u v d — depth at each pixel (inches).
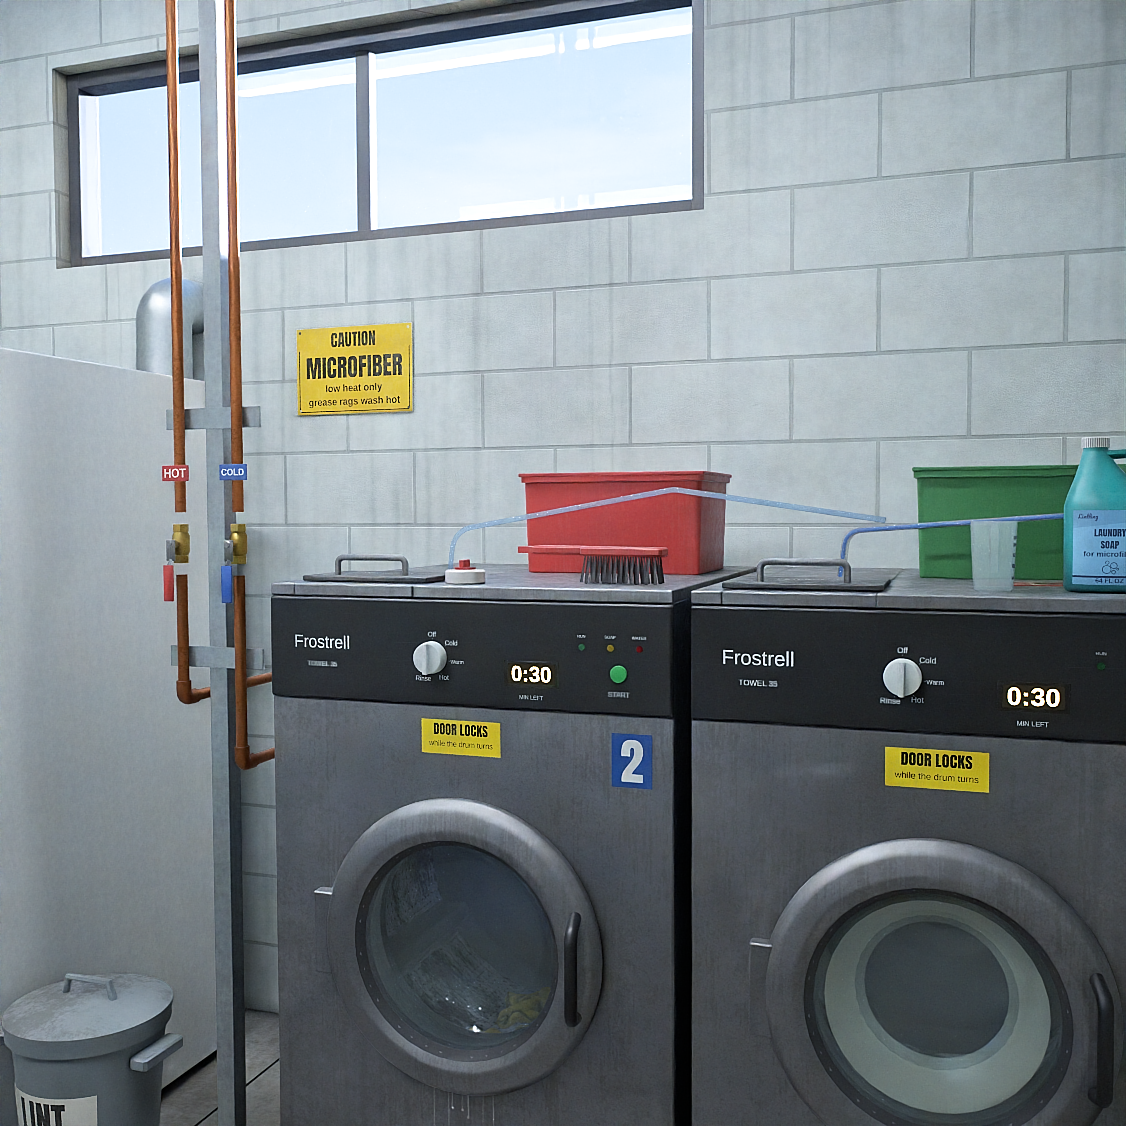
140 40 133.15
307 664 83.07
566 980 73.66
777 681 71.93
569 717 76.84
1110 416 101.28
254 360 129.89
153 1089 91.99
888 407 107.44
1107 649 65.64
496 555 121.13
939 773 69.16
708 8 111.41
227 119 84.54
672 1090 75.60
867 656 70.05
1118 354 100.87
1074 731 66.39
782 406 110.66
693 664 73.65
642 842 75.52
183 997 115.95
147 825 110.60
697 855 74.33
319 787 83.44
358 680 81.74
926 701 69.03
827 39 107.87
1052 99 101.76
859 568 99.90
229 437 87.98
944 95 104.69
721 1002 74.21
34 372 96.69
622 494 92.82
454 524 122.58
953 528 84.67
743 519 112.36
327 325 126.63
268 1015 132.23
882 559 108.19
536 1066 76.90
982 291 104.32
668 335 114.06
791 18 108.87
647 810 75.32
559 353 117.89
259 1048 124.12
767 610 71.95
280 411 129.05
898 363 106.98
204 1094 114.38
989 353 104.34
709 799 73.92
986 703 67.91
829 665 70.83
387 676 80.96
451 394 122.06
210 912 119.97
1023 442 103.71
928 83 105.10
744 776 73.10
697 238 112.70
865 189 107.31
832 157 108.17
